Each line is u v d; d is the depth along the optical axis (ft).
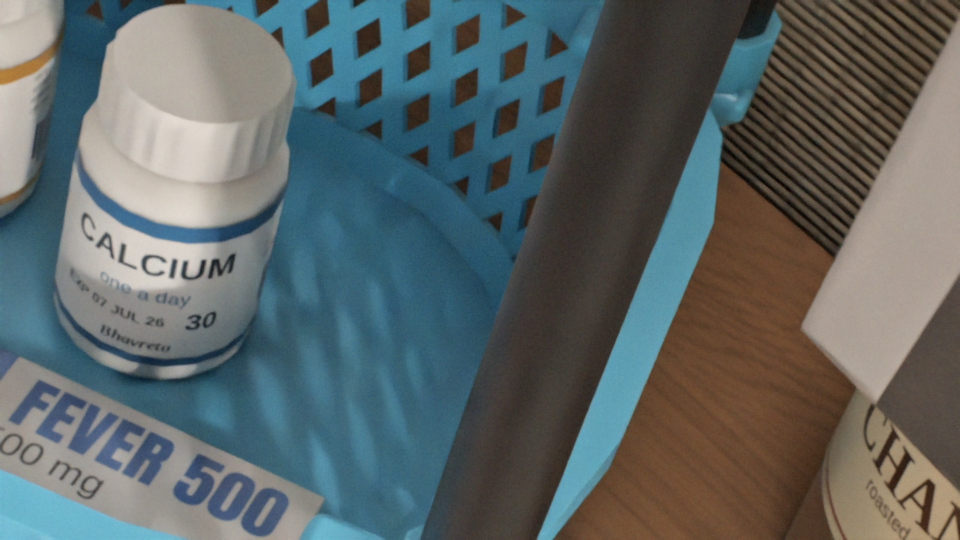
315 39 1.957
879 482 1.636
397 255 1.935
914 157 0.193
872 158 2.068
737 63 1.794
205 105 1.637
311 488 1.752
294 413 1.797
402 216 1.966
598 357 1.236
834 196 2.115
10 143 1.798
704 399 1.922
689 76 1.100
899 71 2.011
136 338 1.747
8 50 1.734
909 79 2.007
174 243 1.682
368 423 1.807
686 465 1.870
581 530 1.802
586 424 1.546
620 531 1.810
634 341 1.607
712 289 2.009
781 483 1.879
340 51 1.956
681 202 1.712
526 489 1.296
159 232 1.675
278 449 1.770
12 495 1.405
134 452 1.716
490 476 1.293
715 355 1.958
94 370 1.781
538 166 2.064
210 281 1.717
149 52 1.661
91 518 1.407
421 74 1.942
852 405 1.700
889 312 0.215
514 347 1.235
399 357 1.860
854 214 2.107
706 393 1.927
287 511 1.712
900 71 2.010
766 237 2.068
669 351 1.949
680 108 1.115
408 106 2.079
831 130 2.089
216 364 1.796
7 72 1.742
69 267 1.750
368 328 1.873
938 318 0.208
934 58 1.980
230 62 1.673
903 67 2.007
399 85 1.953
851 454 1.675
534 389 1.243
